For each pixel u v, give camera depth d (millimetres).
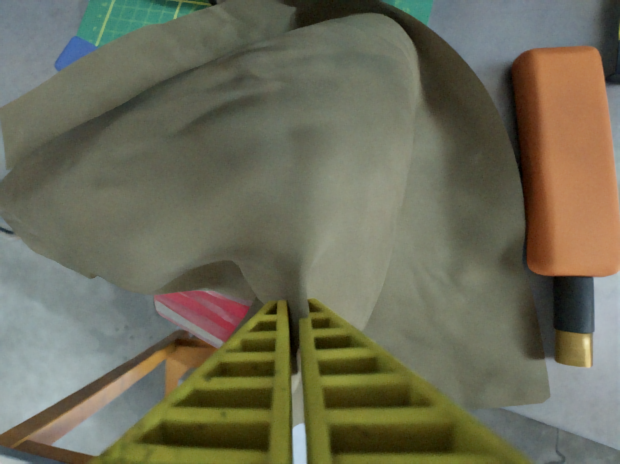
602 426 157
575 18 176
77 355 1254
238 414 50
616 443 154
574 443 751
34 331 1320
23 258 1361
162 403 56
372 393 51
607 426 156
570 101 161
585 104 158
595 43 172
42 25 307
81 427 1225
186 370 909
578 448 747
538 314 174
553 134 163
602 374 160
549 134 164
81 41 272
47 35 304
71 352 1263
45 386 1286
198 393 60
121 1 279
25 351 1326
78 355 1253
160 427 53
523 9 187
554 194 161
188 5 260
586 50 159
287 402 51
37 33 308
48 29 305
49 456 358
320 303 83
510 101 187
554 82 164
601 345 161
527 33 185
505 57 189
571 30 177
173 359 923
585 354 152
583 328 153
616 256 149
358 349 60
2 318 1372
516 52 187
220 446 51
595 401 160
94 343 1237
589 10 174
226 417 50
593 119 156
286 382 55
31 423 430
